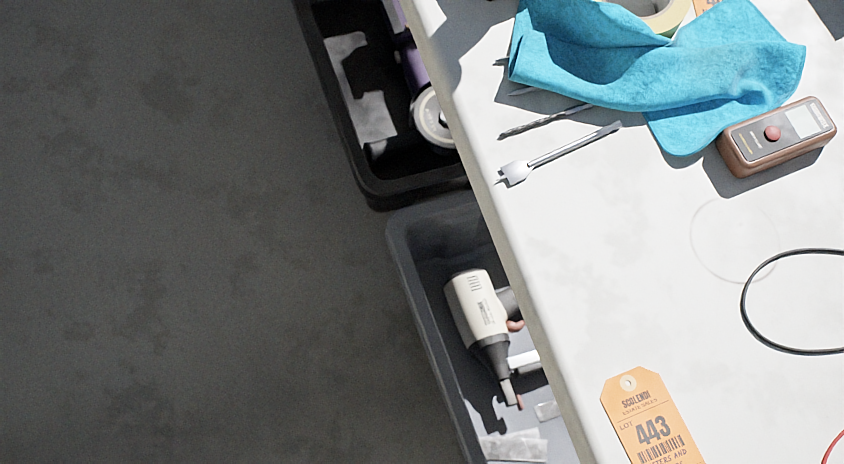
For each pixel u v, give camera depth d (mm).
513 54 1168
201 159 1898
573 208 1121
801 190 1167
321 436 1753
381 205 1866
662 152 1160
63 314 1766
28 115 1882
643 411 1051
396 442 1766
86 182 1853
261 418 1750
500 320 1799
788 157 1162
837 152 1191
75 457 1688
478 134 1137
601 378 1058
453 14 1186
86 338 1757
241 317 1806
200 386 1755
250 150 1917
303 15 1843
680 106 1181
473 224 1816
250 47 1991
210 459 1716
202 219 1858
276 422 1751
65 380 1729
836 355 1102
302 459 1736
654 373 1067
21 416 1699
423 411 1791
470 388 1811
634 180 1143
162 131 1907
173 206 1859
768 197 1158
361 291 1851
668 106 1167
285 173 1910
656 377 1066
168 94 1934
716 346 1087
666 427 1048
